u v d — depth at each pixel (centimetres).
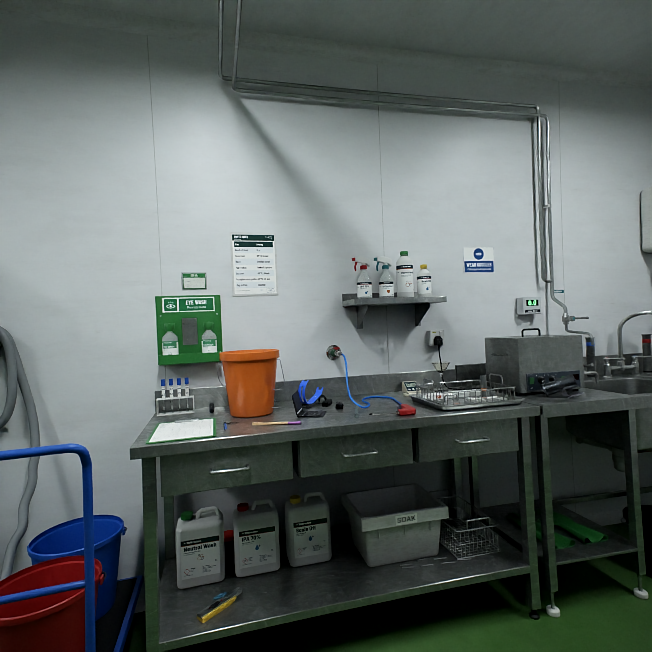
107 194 200.1
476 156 247.4
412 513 184.3
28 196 192.6
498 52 238.2
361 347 229.7
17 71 192.3
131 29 203.2
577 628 177.0
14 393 183.4
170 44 207.6
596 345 266.5
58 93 195.9
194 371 208.7
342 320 227.2
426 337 239.0
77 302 196.7
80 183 197.5
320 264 224.5
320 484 223.6
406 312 236.2
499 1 201.4
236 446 149.8
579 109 264.4
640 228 274.9
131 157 202.8
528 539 181.5
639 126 275.0
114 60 201.6
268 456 155.2
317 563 188.2
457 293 243.9
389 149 234.4
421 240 238.7
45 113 194.6
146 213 204.1
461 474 243.5
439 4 200.7
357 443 163.4
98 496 198.3
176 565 192.6
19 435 191.0
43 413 193.2
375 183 232.3
